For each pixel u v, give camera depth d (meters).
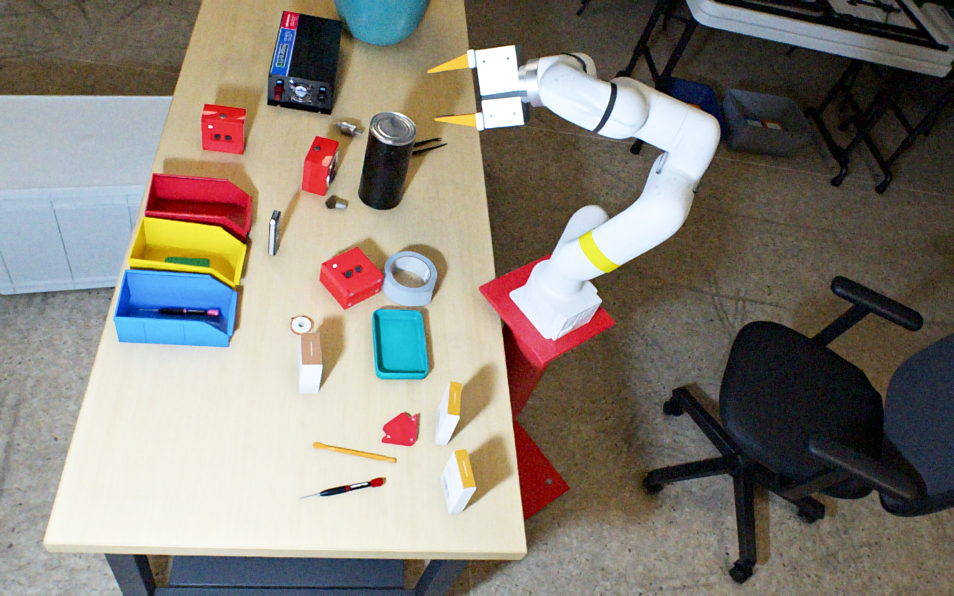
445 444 1.322
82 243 2.057
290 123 1.752
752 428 1.847
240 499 1.175
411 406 1.359
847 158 3.760
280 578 1.627
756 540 2.237
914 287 3.229
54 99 2.072
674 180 1.152
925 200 3.708
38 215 1.931
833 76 4.308
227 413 1.260
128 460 1.168
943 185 3.849
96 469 1.146
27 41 2.801
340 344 1.403
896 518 2.419
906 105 4.321
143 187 1.954
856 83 4.330
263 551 1.146
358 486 1.226
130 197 1.959
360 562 1.692
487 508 1.271
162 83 2.839
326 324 1.424
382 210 1.649
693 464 2.199
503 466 1.329
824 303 3.006
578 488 2.198
